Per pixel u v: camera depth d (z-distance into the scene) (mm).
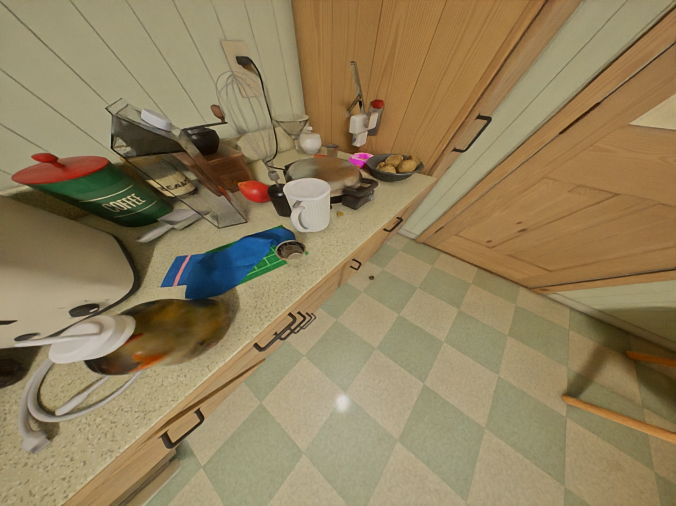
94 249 263
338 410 766
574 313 1071
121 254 302
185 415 362
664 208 581
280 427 729
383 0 333
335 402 783
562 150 605
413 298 1121
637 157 529
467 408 776
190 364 214
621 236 696
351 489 628
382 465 666
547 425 744
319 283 307
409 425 738
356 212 422
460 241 1199
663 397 811
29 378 203
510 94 574
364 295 1130
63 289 199
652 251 680
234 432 717
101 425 179
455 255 1339
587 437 722
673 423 754
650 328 918
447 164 664
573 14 423
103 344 122
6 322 180
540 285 1105
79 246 245
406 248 1408
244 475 645
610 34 416
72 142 331
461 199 943
